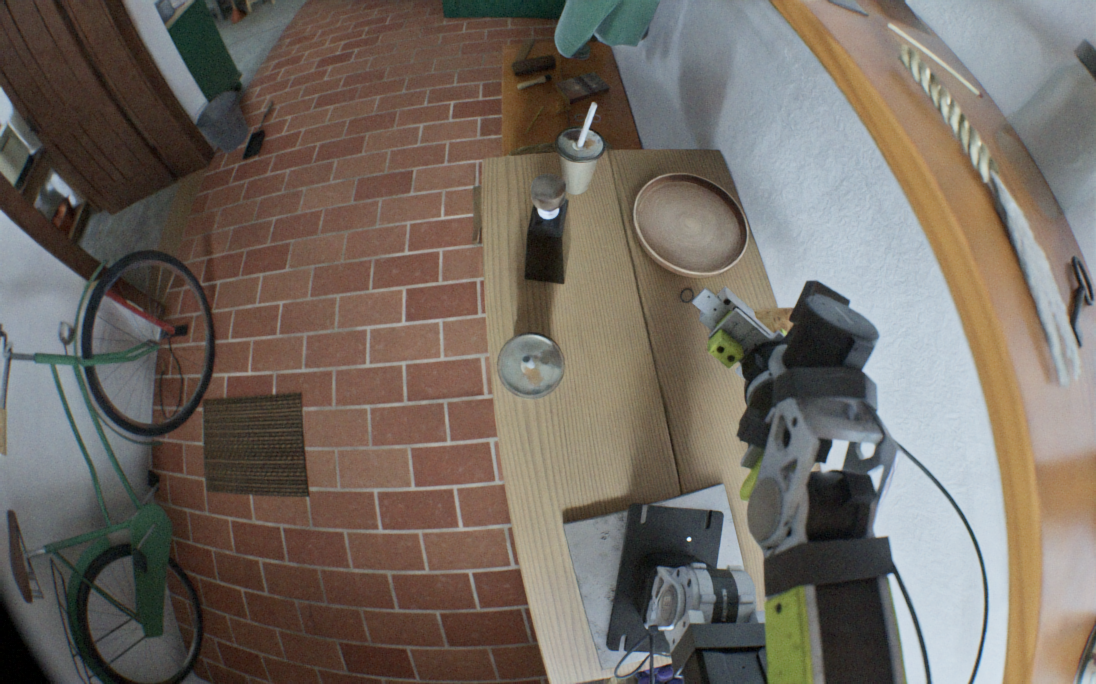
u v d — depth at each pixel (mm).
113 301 740
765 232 658
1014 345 110
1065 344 120
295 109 1686
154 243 1189
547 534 444
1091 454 97
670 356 571
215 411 1017
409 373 1284
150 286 1104
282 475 1012
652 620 329
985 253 128
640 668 343
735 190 724
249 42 1922
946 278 138
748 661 211
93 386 441
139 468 717
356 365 1253
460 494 1150
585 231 633
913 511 352
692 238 653
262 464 1003
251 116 1624
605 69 1419
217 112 1390
